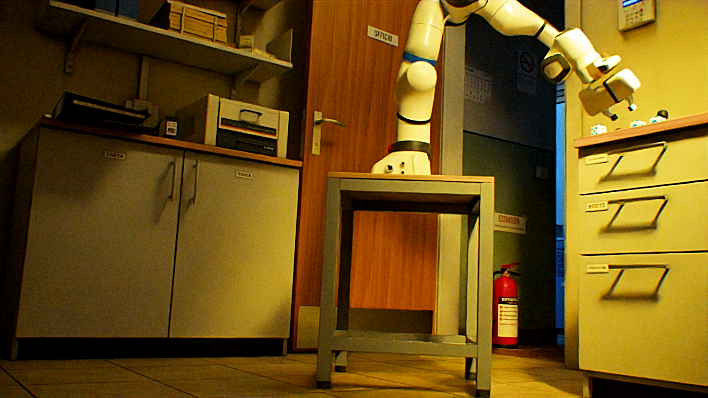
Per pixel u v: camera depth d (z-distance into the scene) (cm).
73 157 229.6
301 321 290.3
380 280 320.6
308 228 297.0
